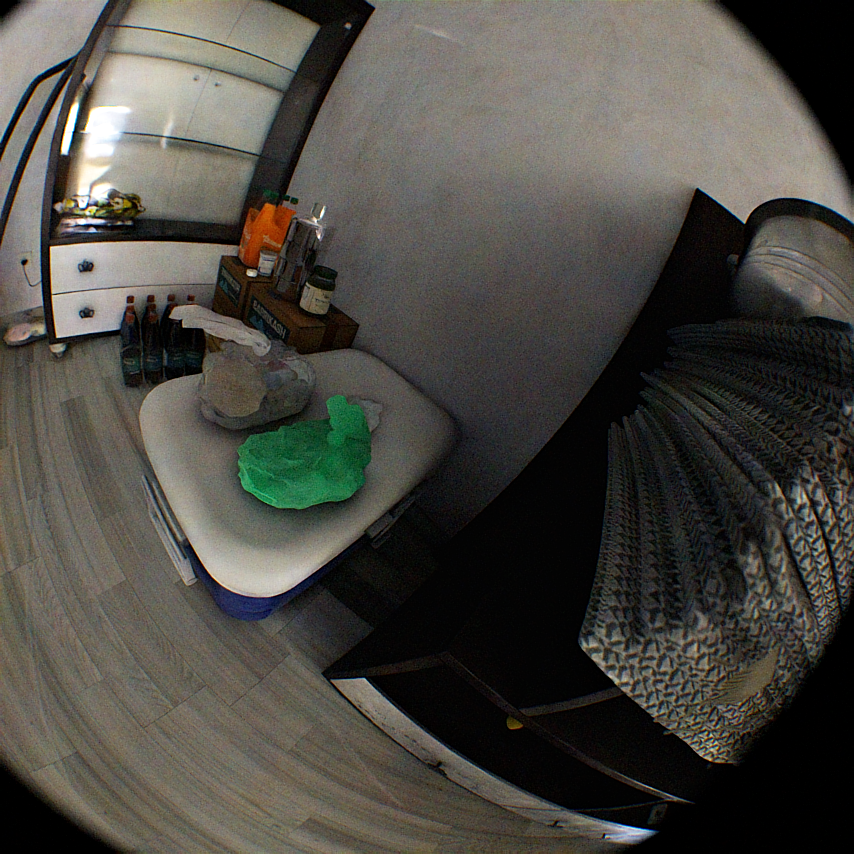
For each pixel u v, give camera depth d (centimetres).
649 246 37.1
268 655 45.6
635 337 42.0
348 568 71.5
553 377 57.4
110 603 37.3
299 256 77.5
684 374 26.0
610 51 21.1
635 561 13.7
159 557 52.2
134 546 50.7
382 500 42.7
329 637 54.1
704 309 30.4
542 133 44.1
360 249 87.3
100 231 68.1
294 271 80.0
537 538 35.6
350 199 86.1
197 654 39.1
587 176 41.3
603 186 39.8
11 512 33.8
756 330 9.0
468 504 76.9
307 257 78.2
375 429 56.1
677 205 29.6
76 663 21.8
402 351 83.9
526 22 29.6
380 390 68.2
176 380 44.6
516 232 56.1
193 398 43.6
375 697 31.1
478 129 53.7
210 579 34.7
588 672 12.9
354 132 78.9
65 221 55.0
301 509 36.6
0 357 57.7
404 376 84.9
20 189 42.1
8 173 32.2
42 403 60.6
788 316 7.5
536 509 40.9
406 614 47.8
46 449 52.4
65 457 55.1
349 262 91.3
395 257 79.4
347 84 75.1
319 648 51.0
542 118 42.4
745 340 11.7
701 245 27.6
